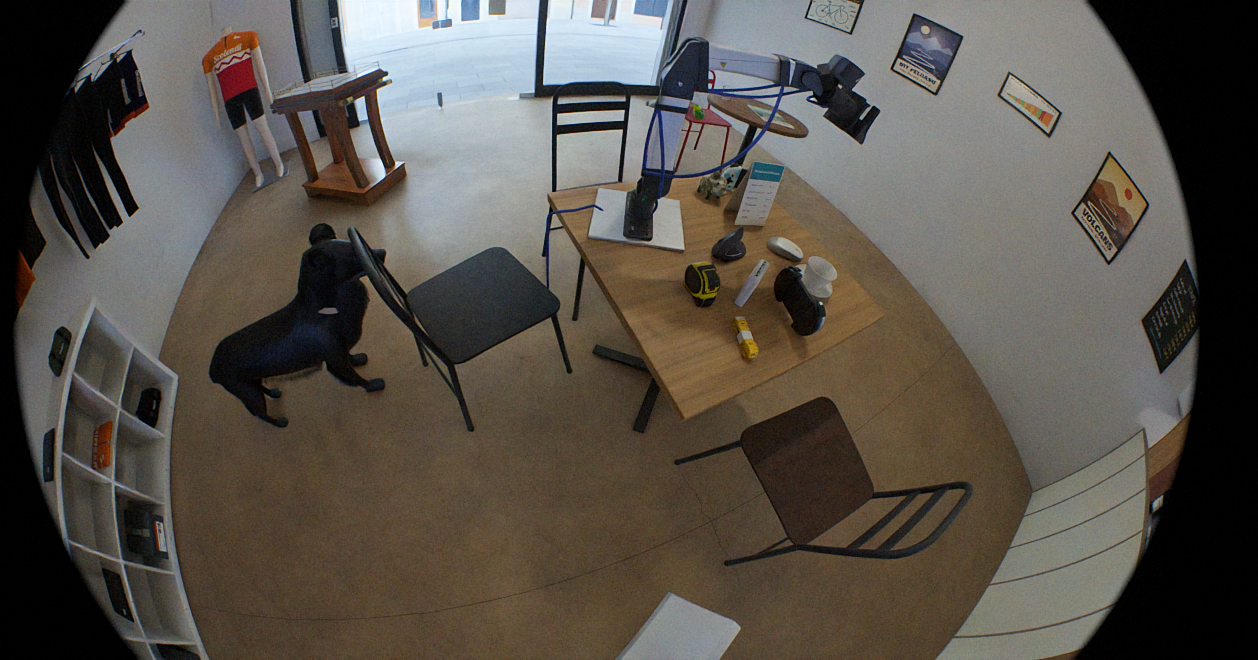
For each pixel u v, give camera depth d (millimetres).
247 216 1799
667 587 941
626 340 1534
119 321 659
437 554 917
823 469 807
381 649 639
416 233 1803
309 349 891
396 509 982
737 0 2460
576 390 1364
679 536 1058
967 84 1104
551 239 1873
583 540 1023
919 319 1919
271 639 480
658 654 702
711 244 853
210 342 1172
